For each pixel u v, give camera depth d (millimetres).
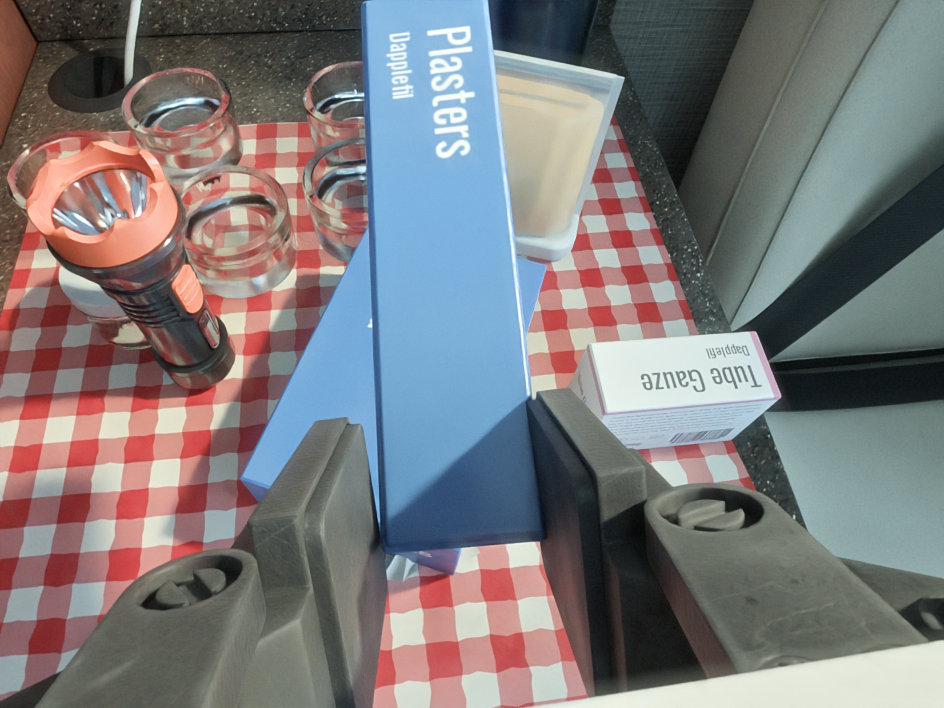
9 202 424
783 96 427
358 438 94
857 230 515
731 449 367
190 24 515
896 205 477
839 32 382
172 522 324
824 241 504
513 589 318
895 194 500
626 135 498
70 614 299
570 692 298
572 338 398
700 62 640
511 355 102
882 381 687
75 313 383
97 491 329
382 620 94
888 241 494
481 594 316
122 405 355
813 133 424
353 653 70
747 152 468
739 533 52
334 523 70
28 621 295
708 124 514
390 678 293
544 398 94
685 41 616
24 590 302
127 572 310
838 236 509
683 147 745
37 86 483
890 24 365
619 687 65
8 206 422
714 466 361
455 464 98
